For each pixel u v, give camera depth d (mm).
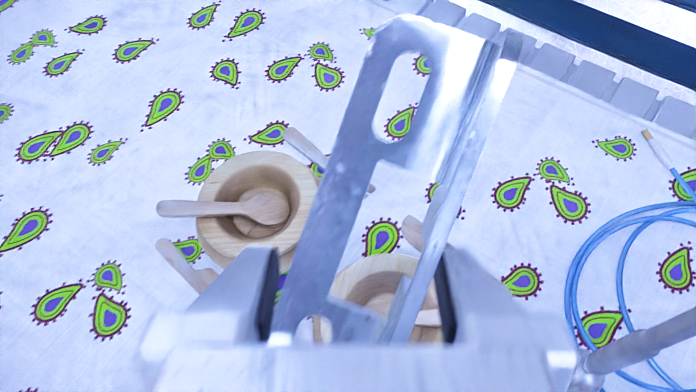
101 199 522
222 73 594
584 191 503
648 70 849
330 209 141
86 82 596
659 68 835
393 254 444
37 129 567
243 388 77
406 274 435
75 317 466
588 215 491
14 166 546
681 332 258
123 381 438
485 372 79
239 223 486
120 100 581
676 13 743
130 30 632
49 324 464
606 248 475
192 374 79
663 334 273
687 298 450
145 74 598
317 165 526
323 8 636
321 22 625
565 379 98
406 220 489
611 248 475
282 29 622
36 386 440
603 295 455
